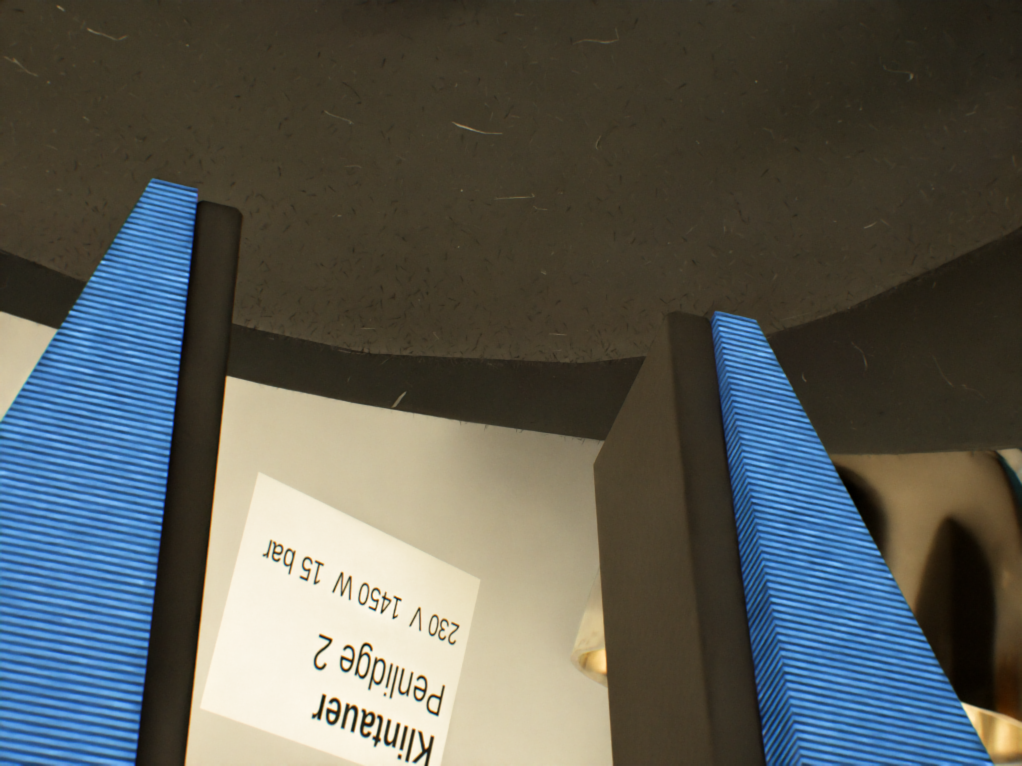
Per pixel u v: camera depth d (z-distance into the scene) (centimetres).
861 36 10.8
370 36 11.1
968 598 24.5
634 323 14.4
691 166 11.8
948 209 12.9
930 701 8.5
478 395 20.9
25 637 7.3
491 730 33.6
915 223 13.0
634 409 10.2
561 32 10.9
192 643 7.9
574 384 20.6
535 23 10.8
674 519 9.3
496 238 12.8
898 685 8.5
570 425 20.8
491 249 13.0
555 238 12.7
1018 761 27.0
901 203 12.6
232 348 20.9
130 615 7.6
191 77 11.7
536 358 16.1
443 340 15.2
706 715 8.4
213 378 8.8
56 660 7.3
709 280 13.4
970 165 12.3
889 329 18.9
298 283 14.2
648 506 9.6
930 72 11.2
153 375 8.5
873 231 12.9
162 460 8.2
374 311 14.5
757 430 9.4
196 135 12.2
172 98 11.9
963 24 10.9
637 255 12.9
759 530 8.9
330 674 30.6
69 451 8.1
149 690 7.7
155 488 8.1
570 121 11.5
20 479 7.9
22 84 12.3
